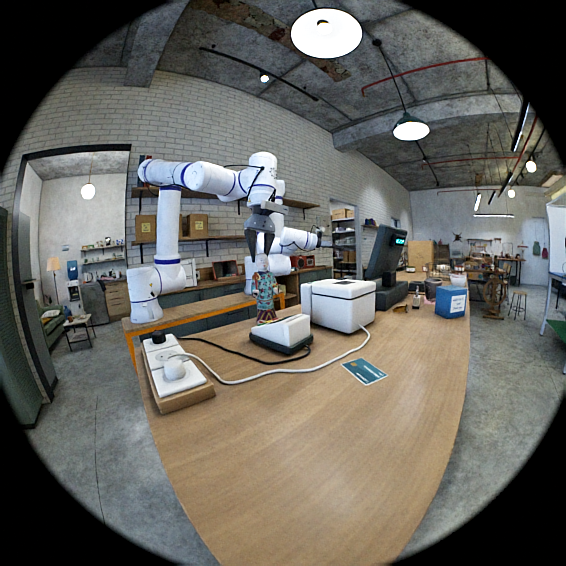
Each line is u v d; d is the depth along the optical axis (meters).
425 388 0.264
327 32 0.462
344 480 0.143
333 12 0.346
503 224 4.261
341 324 0.540
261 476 0.157
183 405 0.265
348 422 0.232
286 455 0.187
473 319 2.403
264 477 0.155
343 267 5.949
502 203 4.125
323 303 0.584
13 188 0.560
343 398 0.285
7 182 0.484
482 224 4.901
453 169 4.032
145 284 0.916
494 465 0.400
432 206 6.256
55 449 0.466
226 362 0.422
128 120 1.228
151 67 0.971
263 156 0.616
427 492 0.097
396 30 0.780
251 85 1.898
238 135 2.074
